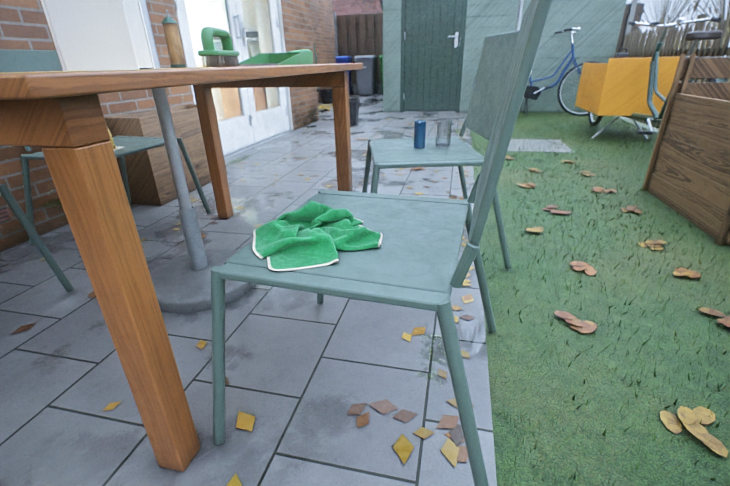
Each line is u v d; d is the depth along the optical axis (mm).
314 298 1354
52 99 487
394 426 872
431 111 6132
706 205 1777
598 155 3197
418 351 1094
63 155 519
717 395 929
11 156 1771
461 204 962
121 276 597
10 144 533
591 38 5270
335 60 8860
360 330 1186
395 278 637
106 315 636
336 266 680
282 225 806
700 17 3508
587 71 3950
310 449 825
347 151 1771
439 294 591
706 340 1108
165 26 1427
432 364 1046
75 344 1158
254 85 1742
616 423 865
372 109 6689
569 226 1875
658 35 4248
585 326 1159
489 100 1457
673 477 752
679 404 908
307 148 3749
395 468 782
